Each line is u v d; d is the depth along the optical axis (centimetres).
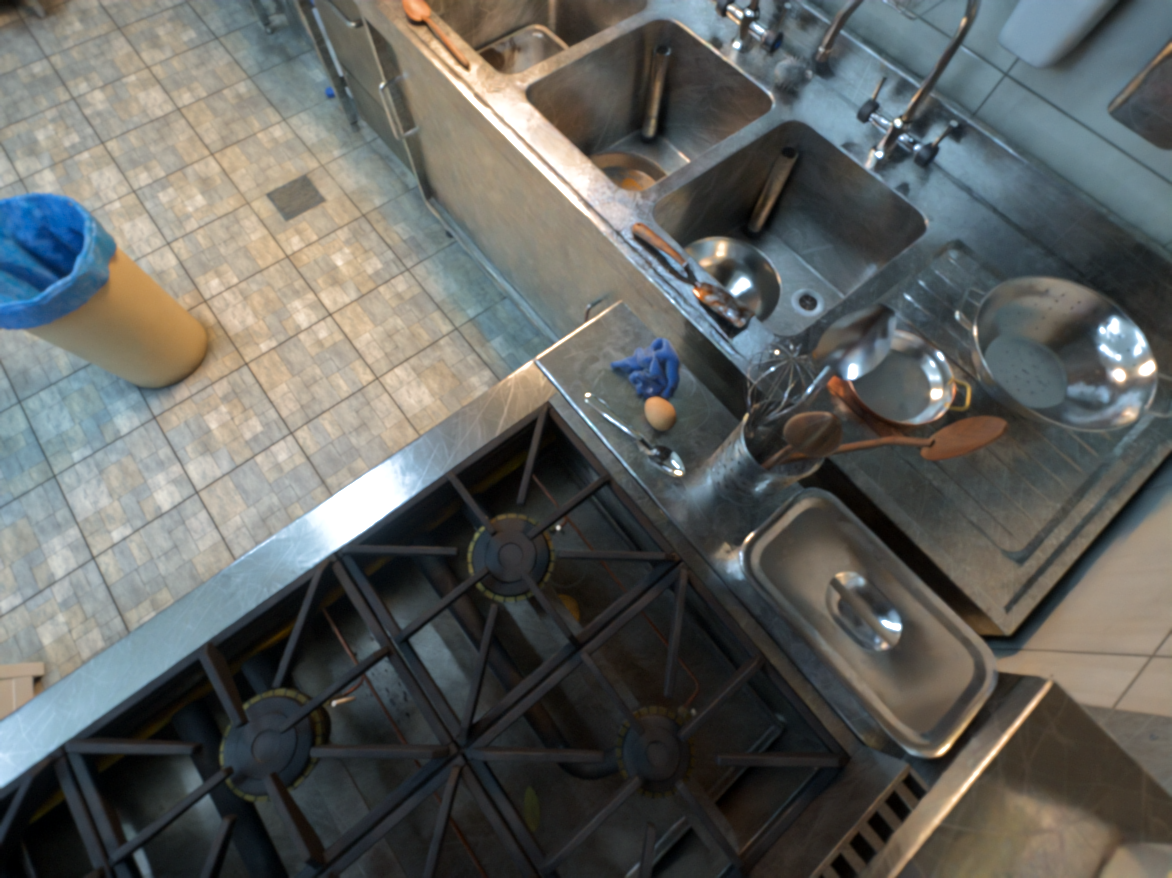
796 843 59.1
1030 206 96.6
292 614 79.0
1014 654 74.6
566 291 138.1
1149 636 60.2
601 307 121.0
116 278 142.4
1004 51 89.6
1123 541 78.6
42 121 218.4
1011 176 96.2
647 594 71.5
